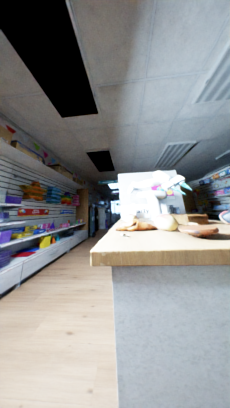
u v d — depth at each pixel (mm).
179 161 3191
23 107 1404
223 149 2637
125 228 377
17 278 1081
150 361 162
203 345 162
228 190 2220
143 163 3218
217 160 3237
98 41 891
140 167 3503
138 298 185
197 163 3389
